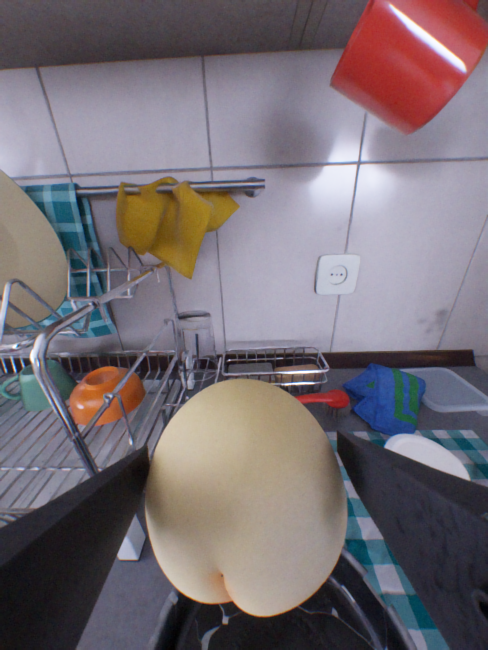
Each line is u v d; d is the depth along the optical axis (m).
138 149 0.396
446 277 0.482
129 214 0.384
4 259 0.287
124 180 0.416
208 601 0.080
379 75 0.193
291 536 0.069
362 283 0.491
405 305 0.511
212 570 0.071
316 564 0.073
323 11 0.272
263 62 0.346
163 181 0.378
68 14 0.262
